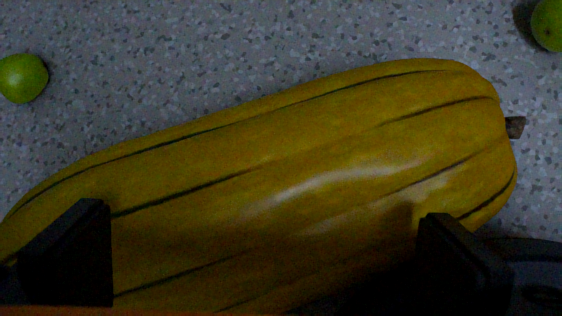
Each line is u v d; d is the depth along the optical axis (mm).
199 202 149
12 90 243
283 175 149
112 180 154
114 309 65
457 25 227
